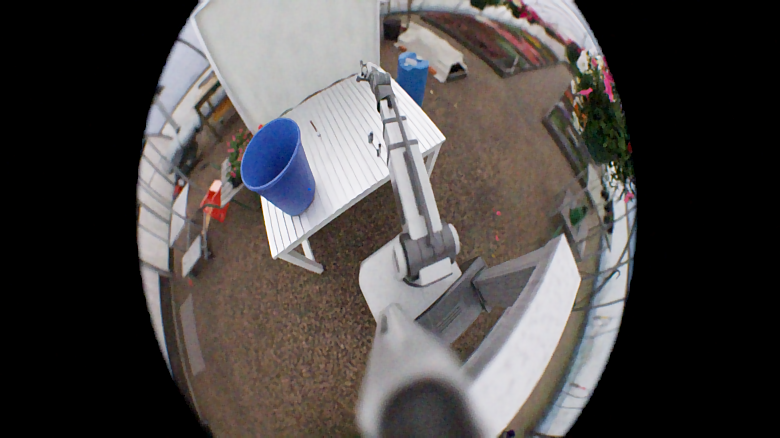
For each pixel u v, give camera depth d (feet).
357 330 4.113
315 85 3.613
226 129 6.914
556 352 3.407
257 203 5.288
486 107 7.339
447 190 5.561
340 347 3.933
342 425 3.109
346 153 3.042
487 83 8.285
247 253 4.649
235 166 3.691
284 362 3.628
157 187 3.433
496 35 11.969
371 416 0.235
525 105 8.008
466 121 6.805
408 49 8.936
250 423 2.560
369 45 3.610
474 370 0.570
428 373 0.264
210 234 4.769
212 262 4.394
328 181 2.838
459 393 0.238
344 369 3.727
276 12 1.809
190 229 4.756
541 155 6.524
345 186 2.808
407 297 1.713
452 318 1.599
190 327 3.237
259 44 2.042
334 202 2.708
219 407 2.379
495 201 5.476
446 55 7.504
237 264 4.488
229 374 3.088
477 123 6.820
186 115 5.403
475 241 4.977
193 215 5.013
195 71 3.978
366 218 5.180
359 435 3.018
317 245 4.862
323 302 4.324
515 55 10.223
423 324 1.589
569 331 3.578
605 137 0.744
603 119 0.728
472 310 1.622
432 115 6.801
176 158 4.393
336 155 3.075
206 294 3.930
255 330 3.837
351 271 4.645
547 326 0.540
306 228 2.550
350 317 4.224
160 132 3.458
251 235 4.871
